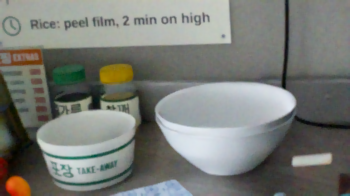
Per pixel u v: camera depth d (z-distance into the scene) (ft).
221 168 2.557
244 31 3.151
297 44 3.112
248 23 3.132
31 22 3.396
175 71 3.315
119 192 2.558
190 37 3.216
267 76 3.207
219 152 2.444
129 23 3.266
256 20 3.117
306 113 3.149
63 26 3.360
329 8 3.014
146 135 3.181
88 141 2.943
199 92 2.966
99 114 2.925
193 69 3.287
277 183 2.517
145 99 3.329
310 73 3.149
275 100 2.829
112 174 2.600
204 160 2.515
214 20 3.155
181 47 3.259
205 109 2.964
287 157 2.761
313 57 3.117
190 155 2.534
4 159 3.023
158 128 3.268
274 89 2.845
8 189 2.510
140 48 3.315
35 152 3.079
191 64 3.280
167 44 3.259
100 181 2.583
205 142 2.424
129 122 2.821
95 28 3.321
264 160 2.751
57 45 3.408
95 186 2.588
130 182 2.644
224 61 3.232
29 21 3.396
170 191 2.412
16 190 2.502
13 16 3.408
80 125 2.923
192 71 3.292
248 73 3.225
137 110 3.150
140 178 2.675
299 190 2.440
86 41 3.360
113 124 2.908
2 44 3.485
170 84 3.266
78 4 3.295
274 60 3.168
